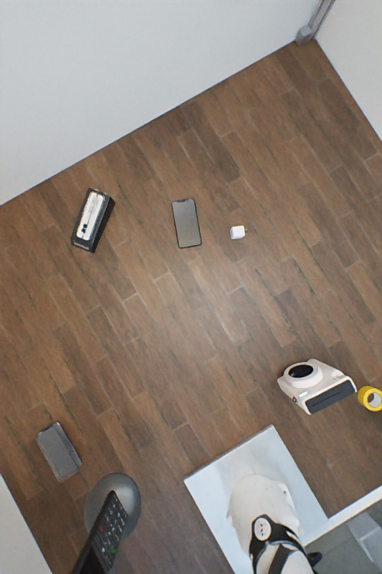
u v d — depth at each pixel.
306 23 0.593
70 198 0.602
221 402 0.574
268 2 0.486
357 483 0.563
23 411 0.574
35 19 0.324
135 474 0.566
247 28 0.515
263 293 0.588
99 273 0.592
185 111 0.613
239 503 0.516
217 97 0.615
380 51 0.518
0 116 0.412
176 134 0.610
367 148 0.607
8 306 0.588
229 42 0.523
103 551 0.245
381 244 0.593
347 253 0.592
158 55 0.464
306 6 0.546
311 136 0.609
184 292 0.588
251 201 0.600
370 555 1.268
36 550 0.550
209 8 0.434
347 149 0.607
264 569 0.391
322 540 1.376
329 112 0.612
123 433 0.571
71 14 0.339
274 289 0.588
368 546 1.248
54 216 0.600
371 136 0.608
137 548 0.557
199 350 0.581
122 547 0.557
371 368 0.577
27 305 0.588
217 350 0.581
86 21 0.355
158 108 0.589
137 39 0.417
